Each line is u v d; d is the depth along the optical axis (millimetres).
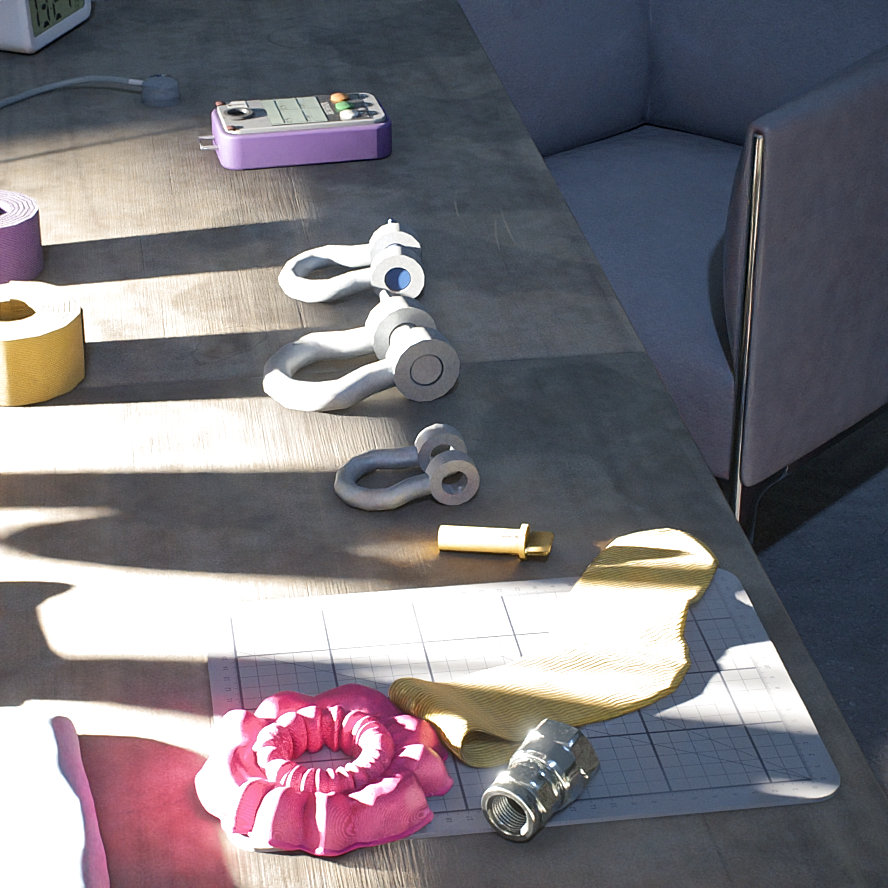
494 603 1269
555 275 1676
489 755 1137
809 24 2916
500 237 1740
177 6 2260
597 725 1165
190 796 1117
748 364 2485
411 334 1484
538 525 1351
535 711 1167
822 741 1158
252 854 1077
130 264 1694
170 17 2228
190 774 1132
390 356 1487
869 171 2527
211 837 1088
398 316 1520
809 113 2408
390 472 1409
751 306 2455
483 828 1090
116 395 1502
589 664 1209
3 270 1644
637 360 1550
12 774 1108
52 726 1140
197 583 1293
